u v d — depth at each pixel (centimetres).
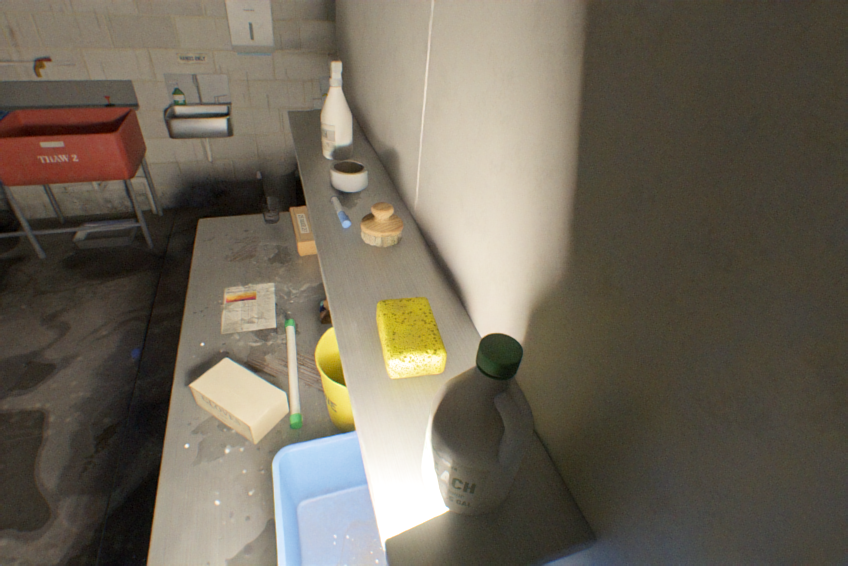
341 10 162.6
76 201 334.5
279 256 173.2
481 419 42.5
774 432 29.3
